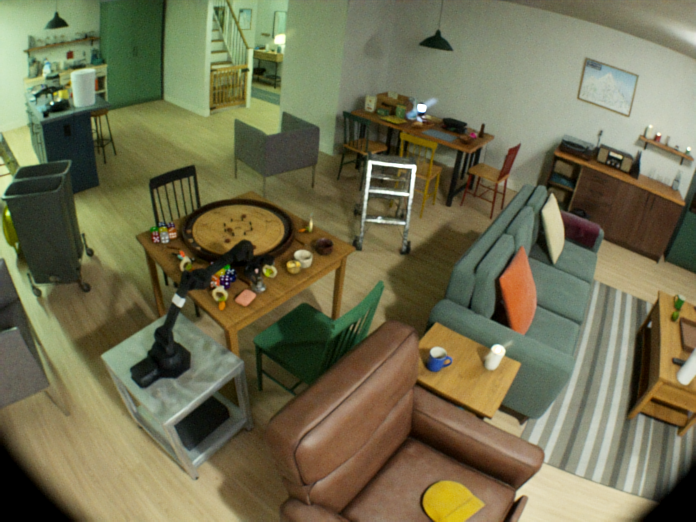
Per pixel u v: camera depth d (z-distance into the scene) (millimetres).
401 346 1273
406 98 5179
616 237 3951
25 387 1217
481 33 4881
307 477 919
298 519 929
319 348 1871
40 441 1232
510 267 2090
